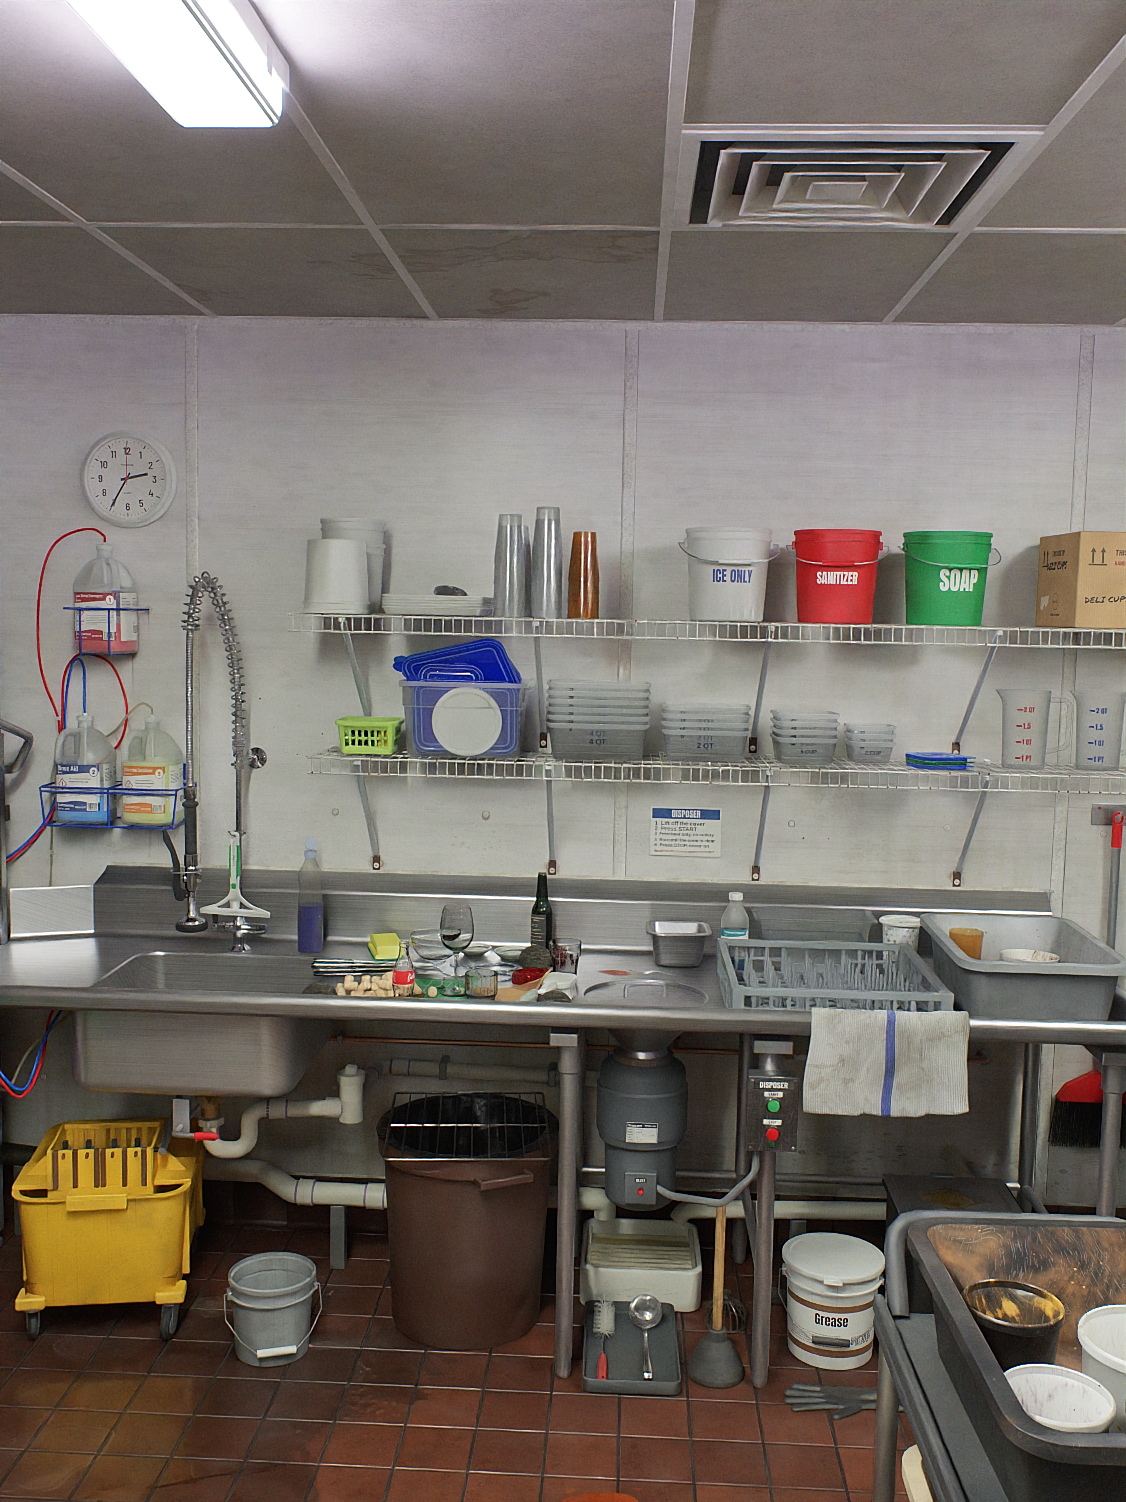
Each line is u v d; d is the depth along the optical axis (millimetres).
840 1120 4058
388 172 2587
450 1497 2905
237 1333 3409
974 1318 1832
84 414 3966
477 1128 3804
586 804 4004
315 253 3191
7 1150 4037
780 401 3866
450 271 3337
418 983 3587
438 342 3897
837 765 3957
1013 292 3434
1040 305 3570
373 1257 3971
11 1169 4193
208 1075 3335
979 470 3858
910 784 3952
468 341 3892
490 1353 3474
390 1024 4097
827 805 3970
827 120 2271
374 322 3899
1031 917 3691
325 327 3908
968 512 3870
